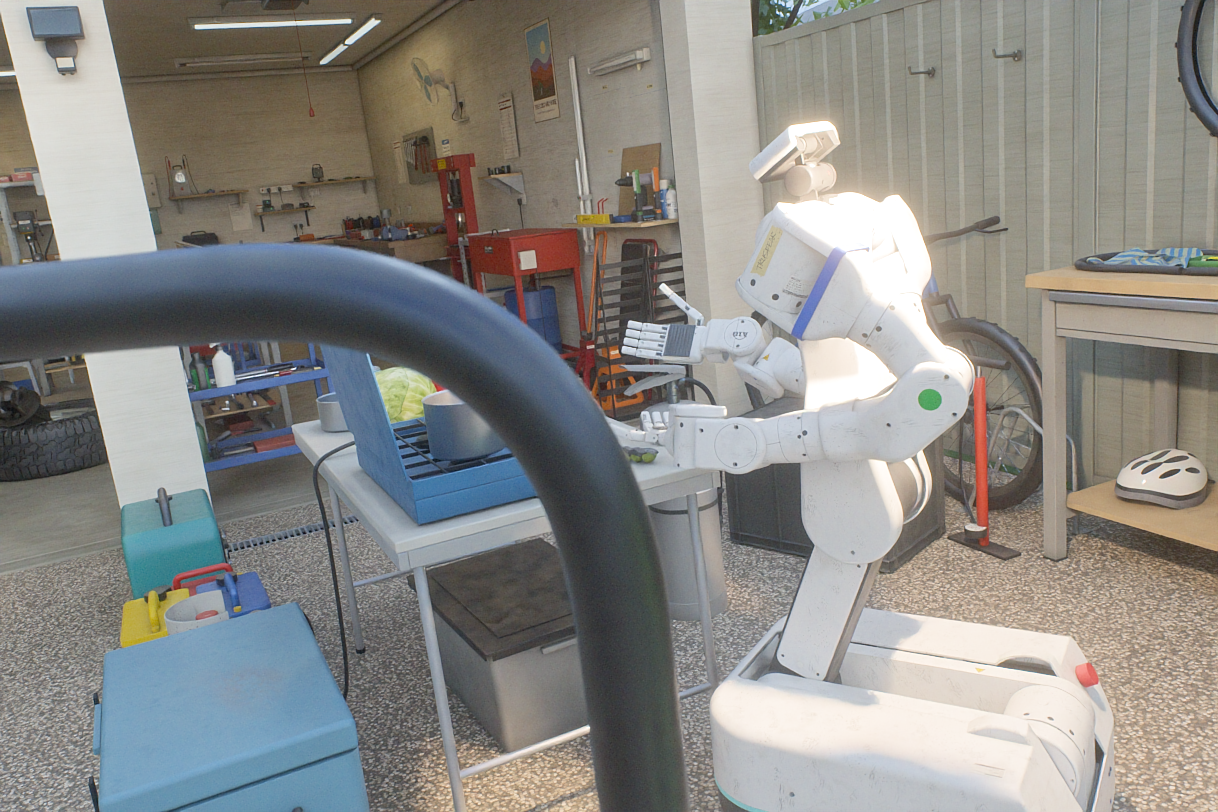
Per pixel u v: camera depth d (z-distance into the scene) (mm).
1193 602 2676
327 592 3412
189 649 2075
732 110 4739
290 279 282
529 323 6719
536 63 6644
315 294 281
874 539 1578
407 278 282
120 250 3738
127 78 10077
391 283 280
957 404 1301
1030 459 3243
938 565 3075
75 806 2324
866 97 4125
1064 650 1765
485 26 7344
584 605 293
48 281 298
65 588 3744
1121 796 1953
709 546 2860
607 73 5777
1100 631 2578
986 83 3554
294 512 4346
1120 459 3375
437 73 8141
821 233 1345
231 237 10776
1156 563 2927
